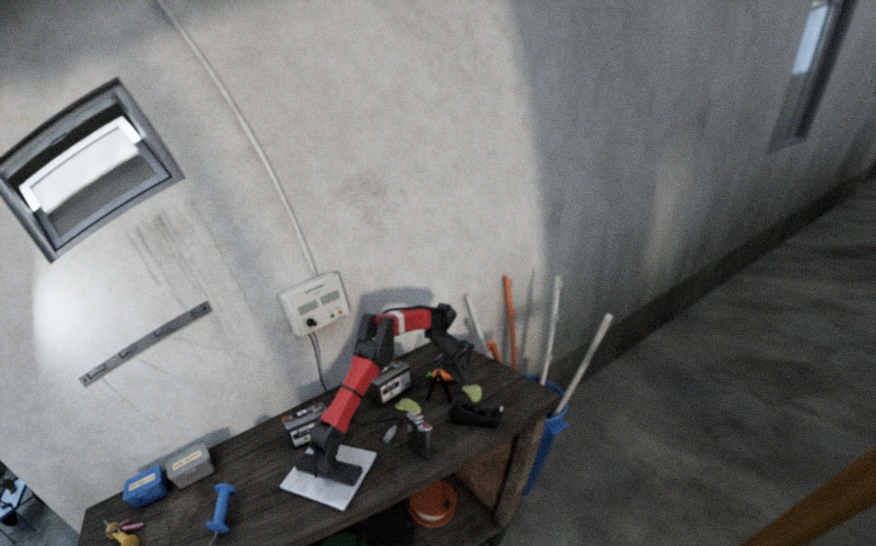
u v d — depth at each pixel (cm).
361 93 41.5
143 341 96.1
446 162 49.8
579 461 81.1
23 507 431.4
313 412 89.0
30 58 35.7
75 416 112.8
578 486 76.9
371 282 82.1
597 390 85.0
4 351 94.9
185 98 48.6
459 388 71.7
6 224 69.0
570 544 69.3
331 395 102.6
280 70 40.7
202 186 66.4
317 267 80.7
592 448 77.4
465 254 69.5
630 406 64.7
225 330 94.9
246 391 108.9
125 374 103.6
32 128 51.0
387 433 76.2
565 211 43.9
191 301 88.8
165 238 76.2
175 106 50.3
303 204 68.3
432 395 77.0
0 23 25.9
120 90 47.6
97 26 31.5
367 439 81.9
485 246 65.4
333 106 46.2
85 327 92.4
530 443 60.1
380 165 56.3
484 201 54.6
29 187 72.7
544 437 72.8
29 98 44.5
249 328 94.4
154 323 92.9
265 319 92.4
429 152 49.2
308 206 68.5
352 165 58.1
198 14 29.8
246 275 83.5
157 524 107.2
